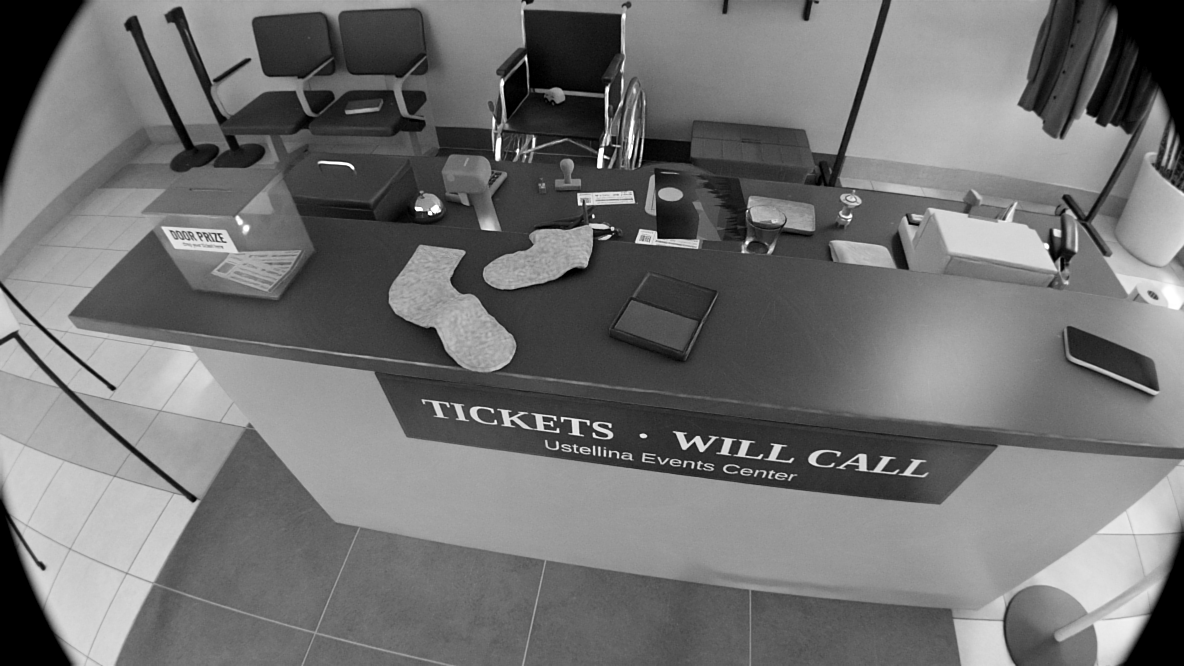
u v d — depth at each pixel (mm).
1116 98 1883
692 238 1145
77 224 2886
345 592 1509
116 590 1466
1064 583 1467
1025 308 756
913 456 909
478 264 829
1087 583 1457
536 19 2411
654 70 2777
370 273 817
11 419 1893
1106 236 2707
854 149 2906
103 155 3181
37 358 1248
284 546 1599
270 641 1405
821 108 2773
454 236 878
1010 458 884
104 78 3051
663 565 1467
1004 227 946
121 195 3082
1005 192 2896
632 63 2767
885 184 2998
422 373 707
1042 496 958
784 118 2850
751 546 1291
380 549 1601
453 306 728
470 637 1433
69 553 1530
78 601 1422
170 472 1765
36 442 1824
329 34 2785
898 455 914
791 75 2676
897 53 2494
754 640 1420
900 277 802
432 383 972
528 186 1295
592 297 776
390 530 1617
